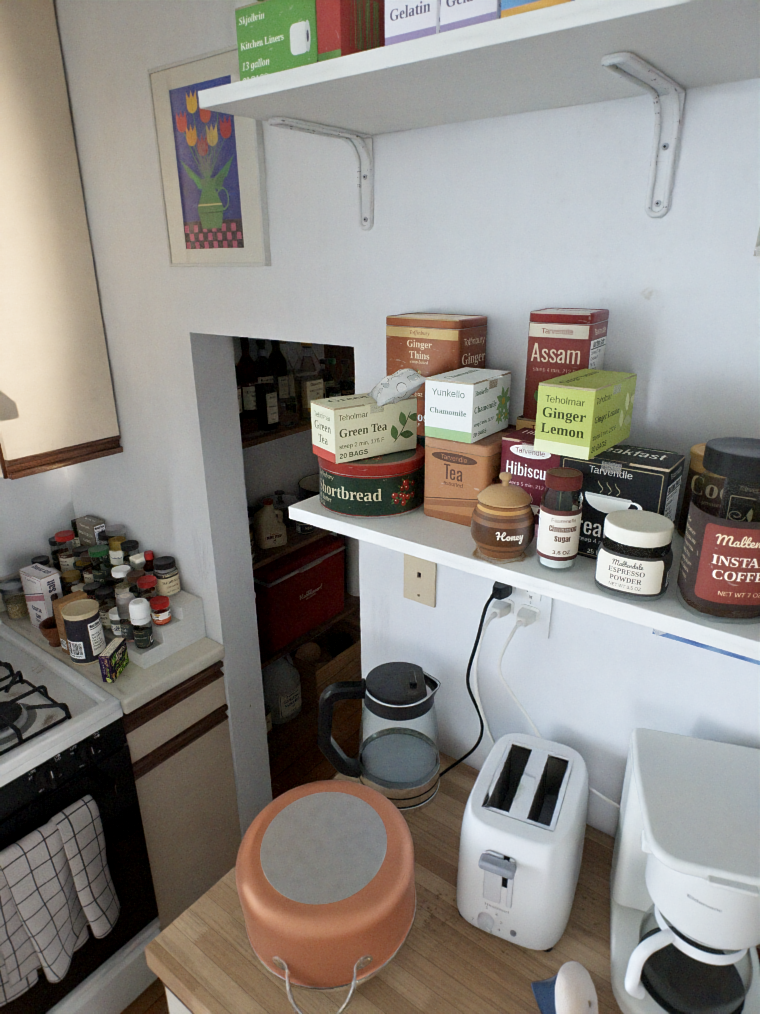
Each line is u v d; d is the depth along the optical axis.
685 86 0.754
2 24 1.326
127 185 1.425
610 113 0.821
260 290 1.274
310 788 1.007
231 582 1.698
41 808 1.382
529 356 0.873
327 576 2.620
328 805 0.976
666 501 0.710
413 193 1.017
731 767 0.870
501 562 0.768
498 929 0.951
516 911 0.927
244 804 1.926
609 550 0.680
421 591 1.236
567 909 0.950
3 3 1.319
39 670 1.636
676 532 0.845
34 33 1.374
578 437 0.726
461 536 0.840
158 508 1.723
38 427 1.550
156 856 1.700
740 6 0.511
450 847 1.116
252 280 1.279
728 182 0.767
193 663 1.638
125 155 1.401
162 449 1.633
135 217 1.440
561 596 0.718
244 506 1.679
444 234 1.005
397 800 1.163
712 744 0.911
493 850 0.916
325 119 0.910
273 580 2.374
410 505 0.914
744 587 0.616
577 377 0.767
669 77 0.715
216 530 1.621
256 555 2.331
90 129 1.447
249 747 1.891
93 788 1.476
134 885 1.634
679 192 0.800
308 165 1.121
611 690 1.056
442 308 1.044
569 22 0.554
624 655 1.024
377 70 0.674
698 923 0.757
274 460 2.654
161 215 1.386
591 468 0.742
